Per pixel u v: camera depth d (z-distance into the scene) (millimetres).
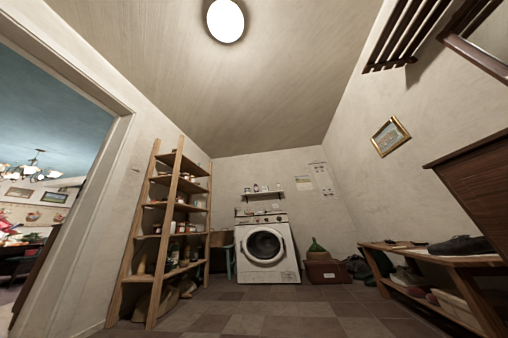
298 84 1616
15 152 2536
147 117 1636
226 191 2746
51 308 774
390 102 1149
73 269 862
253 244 2064
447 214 903
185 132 2279
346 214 2221
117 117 1467
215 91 1642
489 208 467
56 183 3669
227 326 885
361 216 1893
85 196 1085
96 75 1180
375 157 1432
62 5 981
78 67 1069
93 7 997
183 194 2000
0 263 1997
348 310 979
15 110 1736
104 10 1013
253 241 2079
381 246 1025
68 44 1049
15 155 2623
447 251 646
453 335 719
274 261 1550
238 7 1034
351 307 1012
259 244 2050
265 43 1243
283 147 2860
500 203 441
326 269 1483
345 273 1451
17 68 1320
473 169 490
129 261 1120
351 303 1063
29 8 891
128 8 1010
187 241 1899
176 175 1394
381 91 1214
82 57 1120
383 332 765
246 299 1218
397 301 1055
